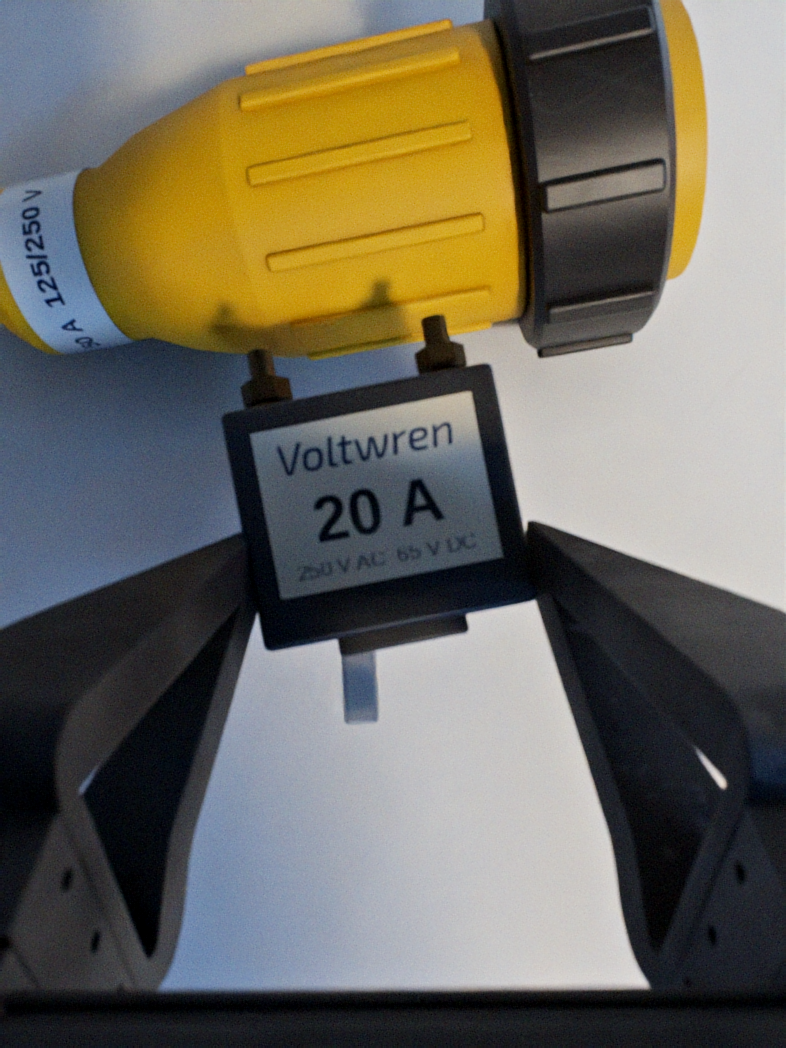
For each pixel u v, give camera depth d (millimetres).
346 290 170
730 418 218
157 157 166
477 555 132
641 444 218
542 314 169
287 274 166
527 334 192
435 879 201
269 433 132
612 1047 56
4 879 66
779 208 228
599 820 202
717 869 78
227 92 165
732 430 218
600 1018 60
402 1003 62
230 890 201
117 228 171
